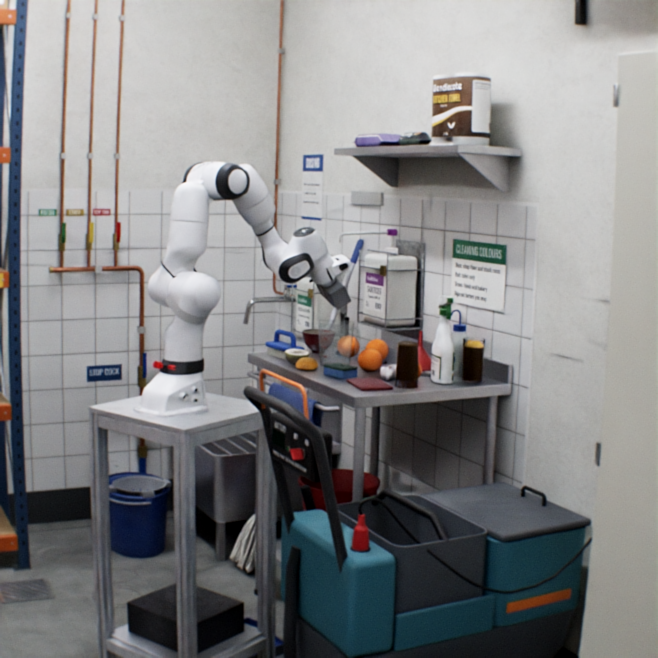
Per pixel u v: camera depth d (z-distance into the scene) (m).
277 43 4.595
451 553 2.538
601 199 2.769
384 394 2.961
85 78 4.211
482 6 3.215
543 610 2.685
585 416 2.866
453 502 2.864
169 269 2.857
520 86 3.066
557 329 2.967
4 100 4.011
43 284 4.250
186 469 2.677
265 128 4.626
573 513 2.771
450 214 3.445
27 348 4.252
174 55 4.379
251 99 4.575
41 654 3.104
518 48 3.062
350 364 3.436
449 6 3.385
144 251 4.440
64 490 4.402
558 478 2.981
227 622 2.972
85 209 4.292
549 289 2.993
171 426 2.687
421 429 3.662
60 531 4.284
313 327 4.071
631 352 2.070
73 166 4.242
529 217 3.062
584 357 2.863
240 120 4.565
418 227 3.630
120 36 4.206
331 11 4.161
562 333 2.947
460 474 3.447
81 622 3.377
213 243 4.584
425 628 2.506
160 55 4.350
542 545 2.648
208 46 4.445
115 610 3.499
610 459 2.136
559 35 2.883
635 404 2.063
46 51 4.115
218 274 4.615
